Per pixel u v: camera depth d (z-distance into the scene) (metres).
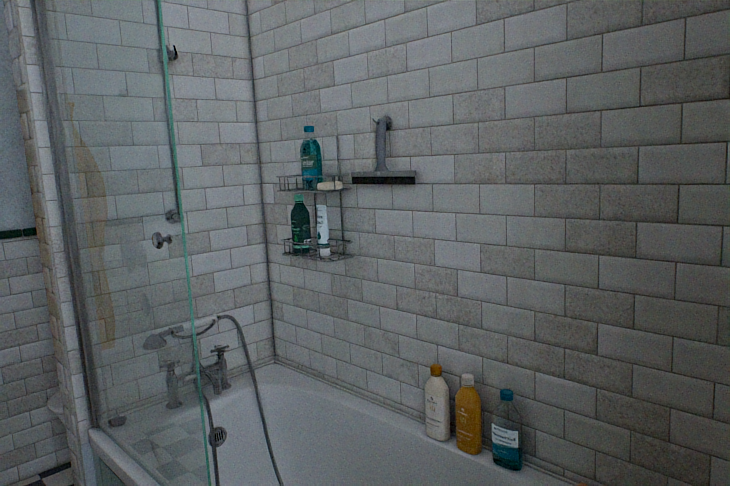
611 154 1.100
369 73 1.550
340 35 1.612
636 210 1.081
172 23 1.751
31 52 1.485
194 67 1.815
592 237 1.153
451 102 1.364
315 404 1.828
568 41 1.131
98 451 1.568
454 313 1.453
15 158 2.270
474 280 1.390
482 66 1.283
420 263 1.518
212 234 1.908
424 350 1.552
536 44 1.182
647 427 1.128
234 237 1.969
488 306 1.371
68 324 1.605
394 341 1.635
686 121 0.996
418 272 1.525
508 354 1.351
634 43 1.039
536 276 1.263
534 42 1.183
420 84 1.423
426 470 1.514
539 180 1.222
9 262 2.276
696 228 1.010
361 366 1.767
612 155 1.099
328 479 1.811
